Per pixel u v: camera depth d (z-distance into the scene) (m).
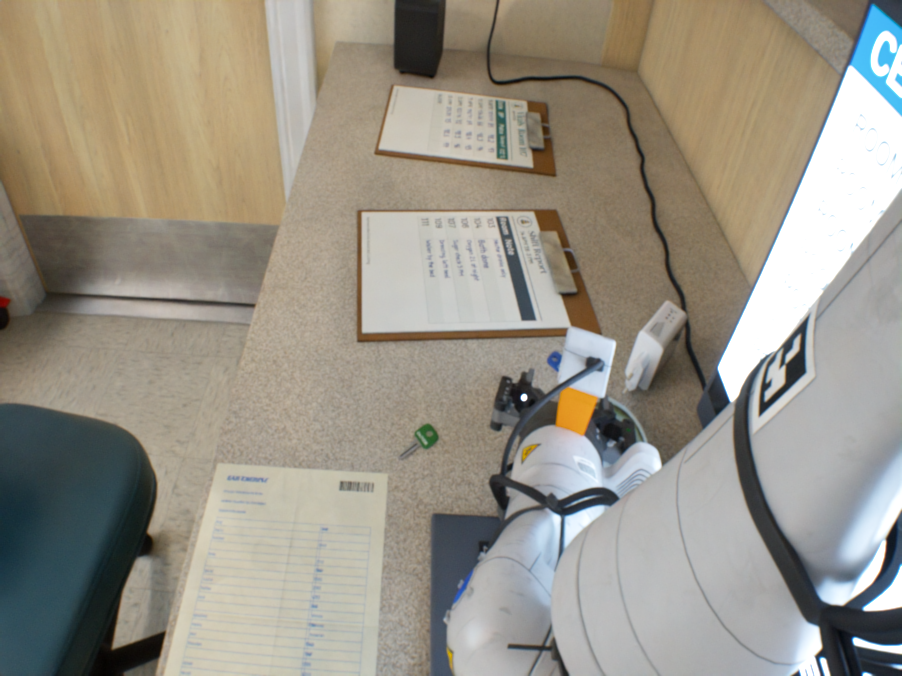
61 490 0.740
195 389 1.559
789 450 0.123
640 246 0.804
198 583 0.468
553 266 0.742
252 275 1.700
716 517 0.146
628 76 1.188
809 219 0.363
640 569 0.176
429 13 1.017
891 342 0.097
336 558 0.491
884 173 0.293
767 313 0.411
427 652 0.447
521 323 0.681
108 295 1.765
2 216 1.525
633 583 0.178
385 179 0.870
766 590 0.134
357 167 0.887
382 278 0.716
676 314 0.624
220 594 0.464
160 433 1.461
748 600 0.139
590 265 0.769
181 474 1.391
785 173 0.688
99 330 1.673
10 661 0.599
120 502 0.748
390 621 0.461
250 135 1.431
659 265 0.780
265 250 1.644
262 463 0.545
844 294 0.117
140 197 1.540
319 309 0.683
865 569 0.127
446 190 0.861
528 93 1.093
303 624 0.454
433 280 0.720
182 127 1.416
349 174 0.873
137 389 1.545
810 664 0.336
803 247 0.369
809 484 0.117
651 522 0.176
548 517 0.322
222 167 1.486
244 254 1.654
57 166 1.477
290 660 0.436
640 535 0.179
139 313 1.723
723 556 0.143
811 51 0.630
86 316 1.706
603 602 0.192
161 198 1.543
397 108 1.006
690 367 0.661
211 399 1.541
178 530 1.298
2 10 1.215
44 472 0.755
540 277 0.737
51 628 0.632
